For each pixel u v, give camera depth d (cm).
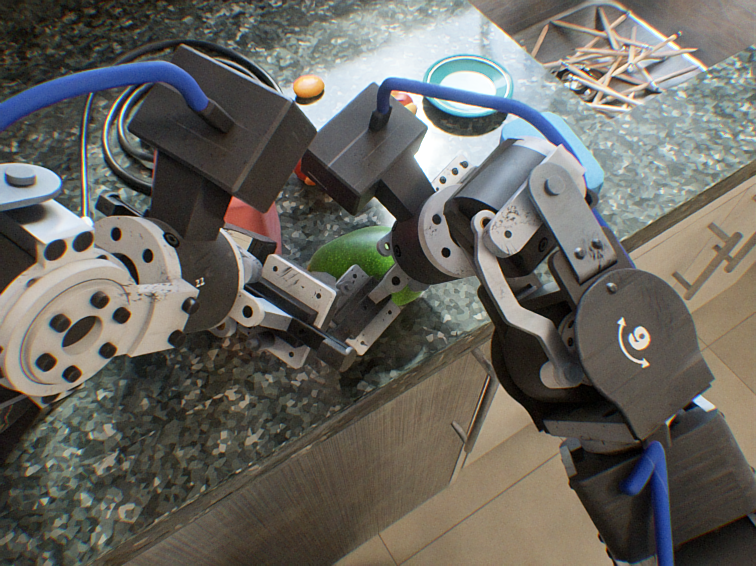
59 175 61.8
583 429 31.5
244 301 30.3
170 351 51.6
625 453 30.5
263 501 64.4
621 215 58.5
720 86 67.7
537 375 32.3
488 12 96.1
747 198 86.8
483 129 64.5
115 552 44.2
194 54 27.2
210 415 48.7
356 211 37.9
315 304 31.8
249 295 30.4
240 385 50.0
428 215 36.4
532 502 131.7
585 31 100.7
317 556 105.0
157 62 21.7
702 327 153.1
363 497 90.2
